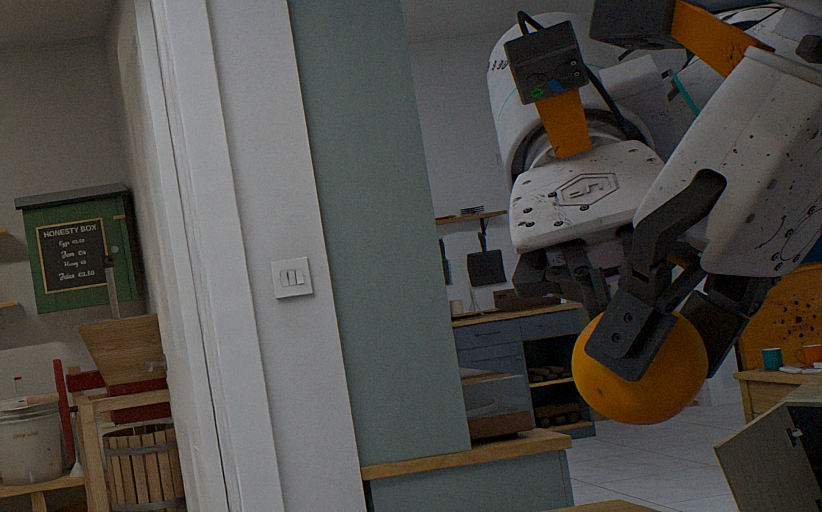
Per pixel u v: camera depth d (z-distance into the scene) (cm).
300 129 271.2
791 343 741.0
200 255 270.3
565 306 690.5
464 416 271.8
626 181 73.2
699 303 64.2
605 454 634.0
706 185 55.9
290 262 269.6
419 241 272.5
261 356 269.9
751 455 379.5
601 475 582.1
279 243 270.5
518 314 690.0
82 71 584.2
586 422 694.7
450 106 740.9
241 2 271.6
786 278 741.9
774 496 381.5
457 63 741.6
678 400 60.7
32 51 584.1
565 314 692.4
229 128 270.9
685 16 60.6
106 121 583.9
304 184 270.9
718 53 59.3
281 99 271.3
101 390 580.9
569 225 72.1
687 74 89.3
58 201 549.9
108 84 584.3
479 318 689.8
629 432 689.3
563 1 679.7
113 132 583.8
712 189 55.6
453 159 740.2
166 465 401.2
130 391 405.2
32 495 536.5
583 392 63.2
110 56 568.4
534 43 74.8
